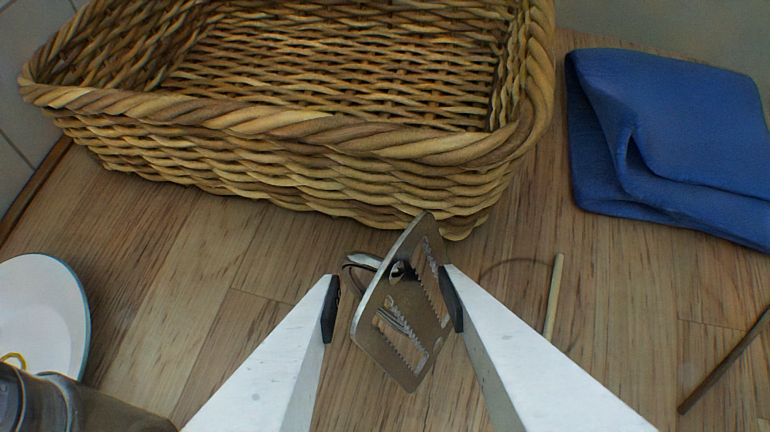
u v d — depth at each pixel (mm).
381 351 122
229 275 207
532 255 202
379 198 180
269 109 147
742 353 162
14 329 187
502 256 203
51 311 192
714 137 204
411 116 251
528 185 225
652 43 309
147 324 195
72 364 171
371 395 172
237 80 281
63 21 252
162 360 184
